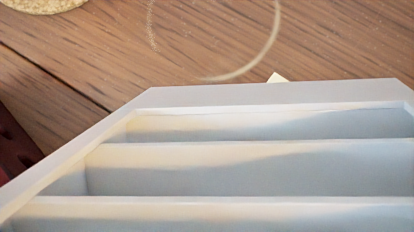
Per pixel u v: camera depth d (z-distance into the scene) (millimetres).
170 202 73
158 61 272
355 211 68
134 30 278
